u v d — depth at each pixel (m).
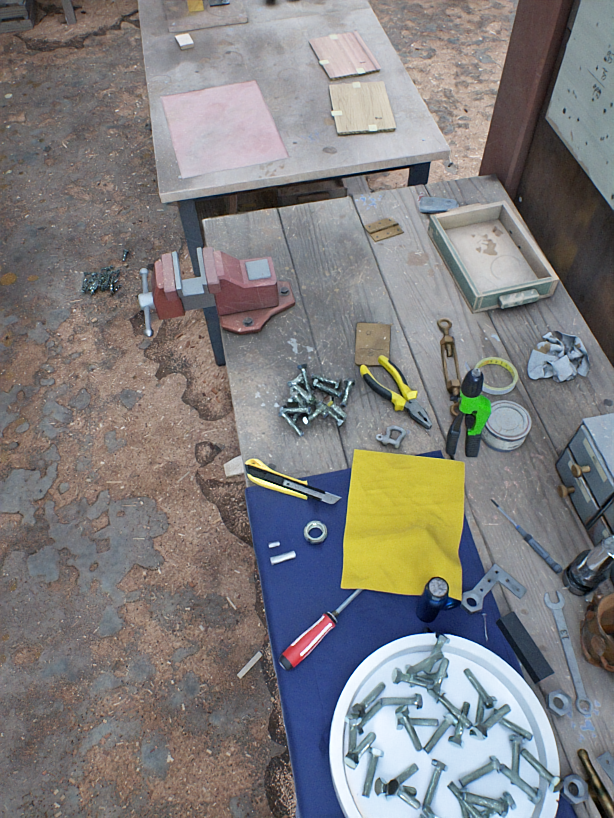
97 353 2.378
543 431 1.125
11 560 1.927
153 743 1.633
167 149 1.742
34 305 2.530
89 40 3.736
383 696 0.879
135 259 2.661
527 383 1.184
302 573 0.992
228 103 1.860
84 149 3.118
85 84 3.460
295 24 2.117
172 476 2.072
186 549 1.928
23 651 1.774
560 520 1.029
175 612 1.821
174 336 2.413
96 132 3.197
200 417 2.199
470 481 1.074
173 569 1.894
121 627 1.802
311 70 1.949
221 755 1.613
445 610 0.946
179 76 1.955
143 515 1.997
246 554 1.912
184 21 2.117
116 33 3.773
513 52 1.362
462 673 0.892
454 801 0.807
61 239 2.748
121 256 2.674
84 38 3.751
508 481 1.072
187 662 1.743
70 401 2.257
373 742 0.847
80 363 2.354
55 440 2.166
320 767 0.841
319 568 0.995
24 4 3.739
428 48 3.552
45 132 3.213
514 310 1.287
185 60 2.008
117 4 3.953
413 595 0.966
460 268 1.290
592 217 1.240
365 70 1.918
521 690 0.853
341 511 1.049
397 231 1.428
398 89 1.872
